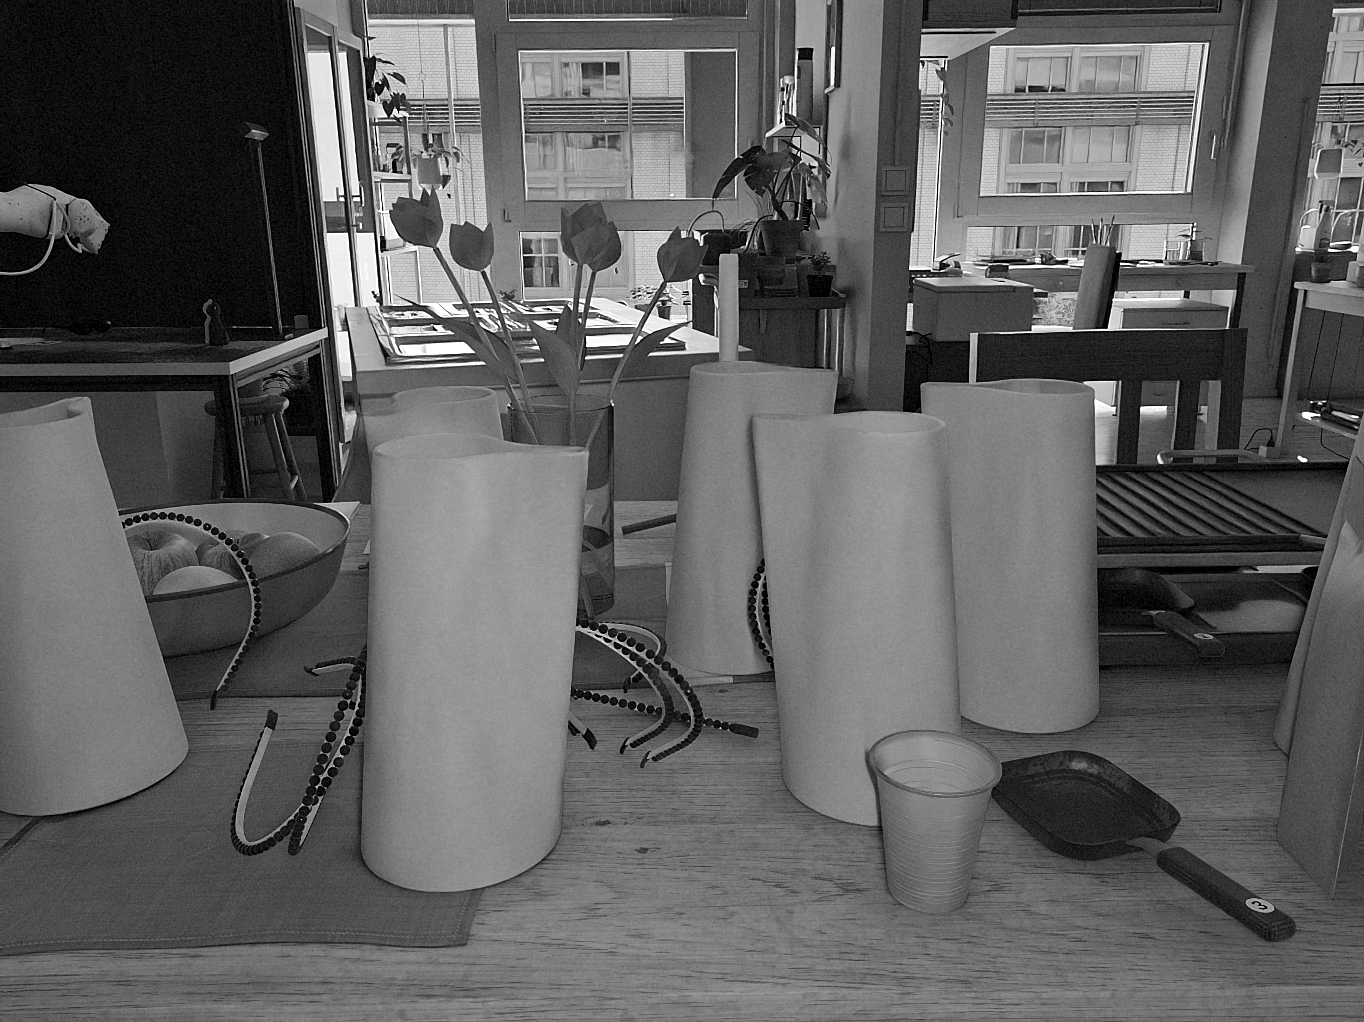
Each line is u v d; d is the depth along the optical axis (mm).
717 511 854
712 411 842
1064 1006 536
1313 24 5579
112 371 2521
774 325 4763
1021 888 609
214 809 695
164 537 1005
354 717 632
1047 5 5941
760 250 5176
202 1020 530
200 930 580
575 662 906
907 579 639
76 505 673
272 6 2976
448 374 1765
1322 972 544
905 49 3297
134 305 3209
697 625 879
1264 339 6021
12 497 653
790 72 5597
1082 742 771
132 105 3048
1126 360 1631
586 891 609
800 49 4477
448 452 631
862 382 3684
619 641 625
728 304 1115
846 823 673
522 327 2213
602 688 857
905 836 577
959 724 689
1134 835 629
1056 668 772
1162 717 807
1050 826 665
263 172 2818
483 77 5832
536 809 625
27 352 2700
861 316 3688
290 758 757
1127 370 1635
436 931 576
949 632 664
